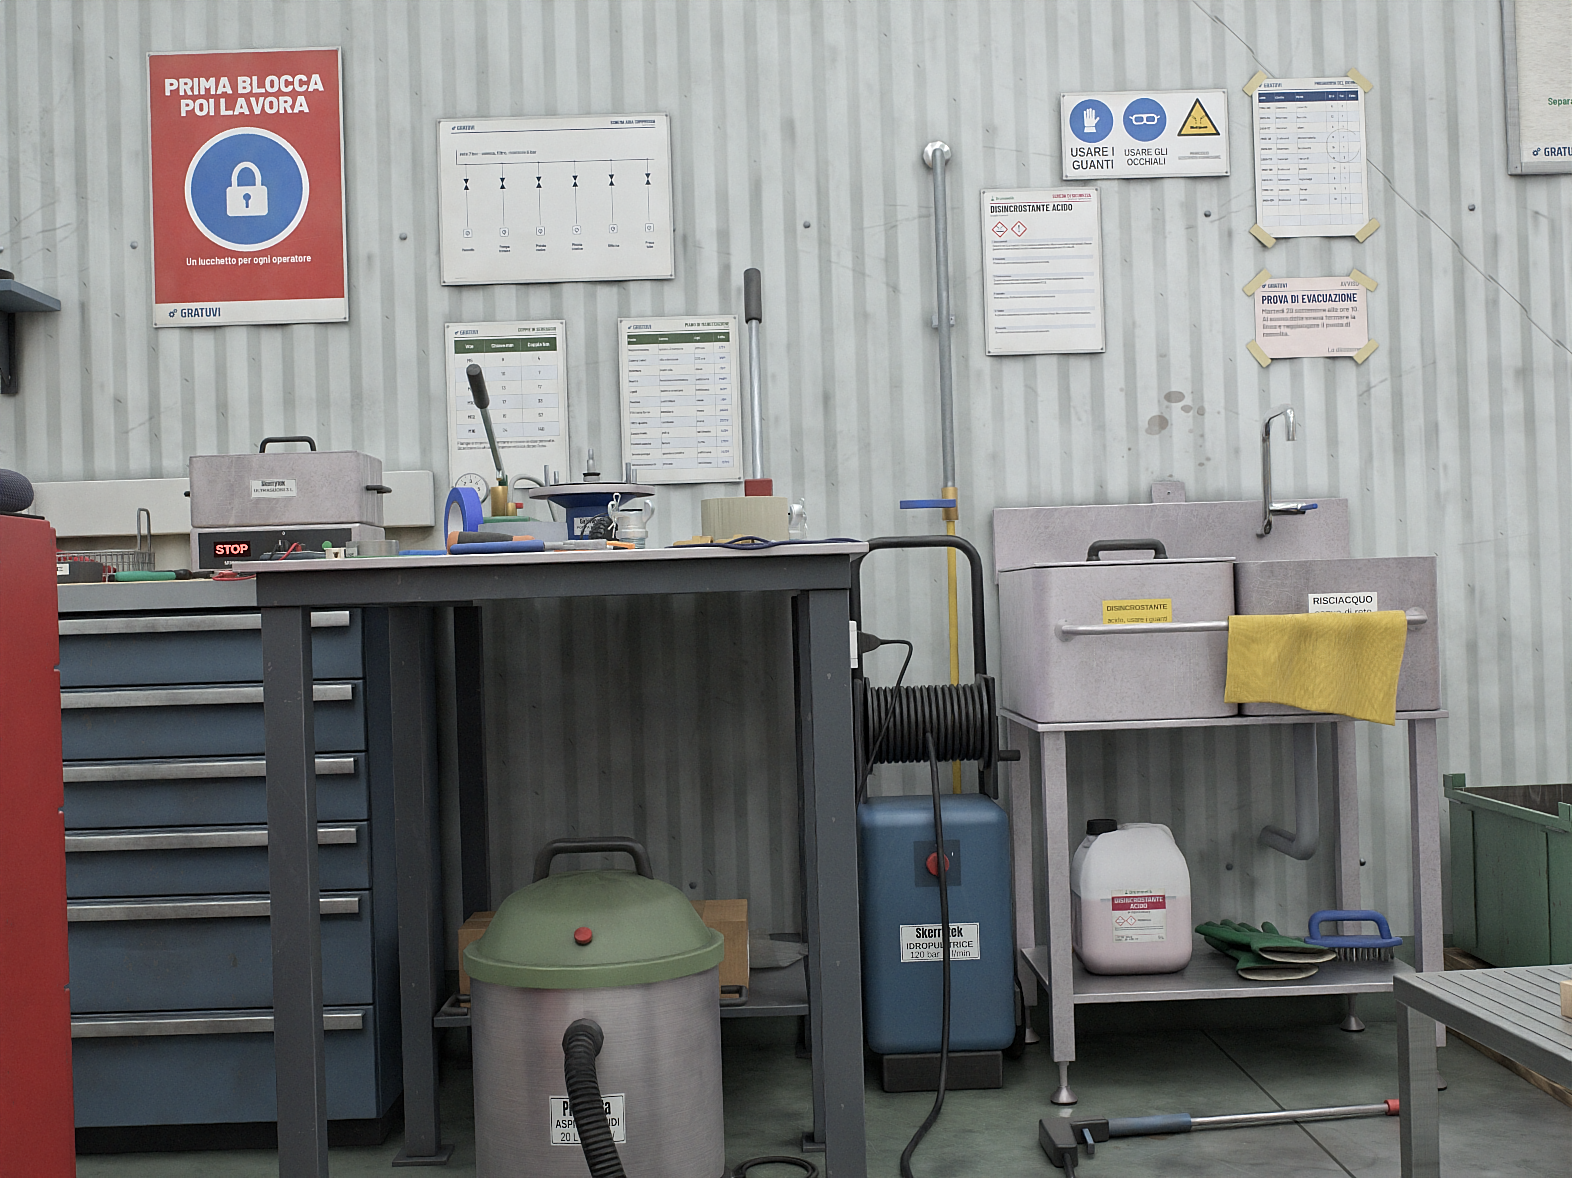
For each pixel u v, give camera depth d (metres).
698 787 3.325
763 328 3.327
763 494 2.759
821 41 3.333
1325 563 2.854
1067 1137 2.577
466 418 3.312
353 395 3.320
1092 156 3.333
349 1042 2.709
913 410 3.329
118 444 3.309
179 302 3.306
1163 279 3.340
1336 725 3.276
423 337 3.320
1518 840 2.948
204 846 2.682
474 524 2.614
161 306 3.305
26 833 1.613
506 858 3.315
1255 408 3.339
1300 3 3.346
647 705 3.318
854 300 3.329
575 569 1.990
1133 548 2.912
